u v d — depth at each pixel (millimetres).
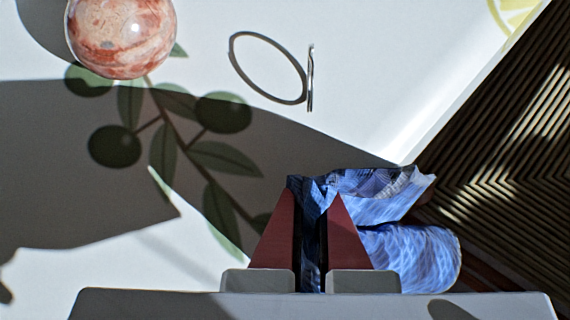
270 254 128
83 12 198
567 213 514
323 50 238
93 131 237
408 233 241
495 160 529
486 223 513
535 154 529
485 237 522
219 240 221
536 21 562
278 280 116
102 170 233
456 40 234
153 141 234
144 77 242
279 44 241
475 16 237
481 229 511
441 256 286
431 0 240
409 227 255
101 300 97
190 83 239
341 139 227
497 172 525
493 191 521
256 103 234
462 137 548
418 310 92
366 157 225
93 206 229
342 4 243
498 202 518
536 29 558
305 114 231
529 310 90
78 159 235
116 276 221
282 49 240
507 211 518
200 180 228
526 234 508
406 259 236
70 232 227
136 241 224
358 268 122
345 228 136
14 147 239
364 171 156
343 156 226
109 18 197
